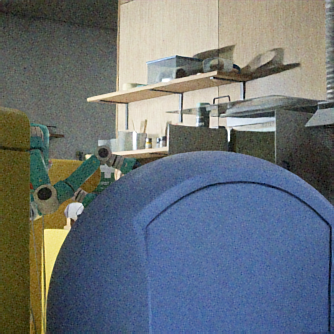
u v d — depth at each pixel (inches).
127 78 186.07
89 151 267.66
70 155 263.54
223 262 41.57
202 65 164.32
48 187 128.73
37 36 258.47
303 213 43.08
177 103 170.45
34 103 256.91
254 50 151.98
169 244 40.77
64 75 263.53
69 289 41.07
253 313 41.91
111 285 39.05
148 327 37.80
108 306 38.86
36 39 258.22
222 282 41.49
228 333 41.44
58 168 189.55
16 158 100.17
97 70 270.76
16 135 100.34
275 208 42.61
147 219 40.56
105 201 42.90
